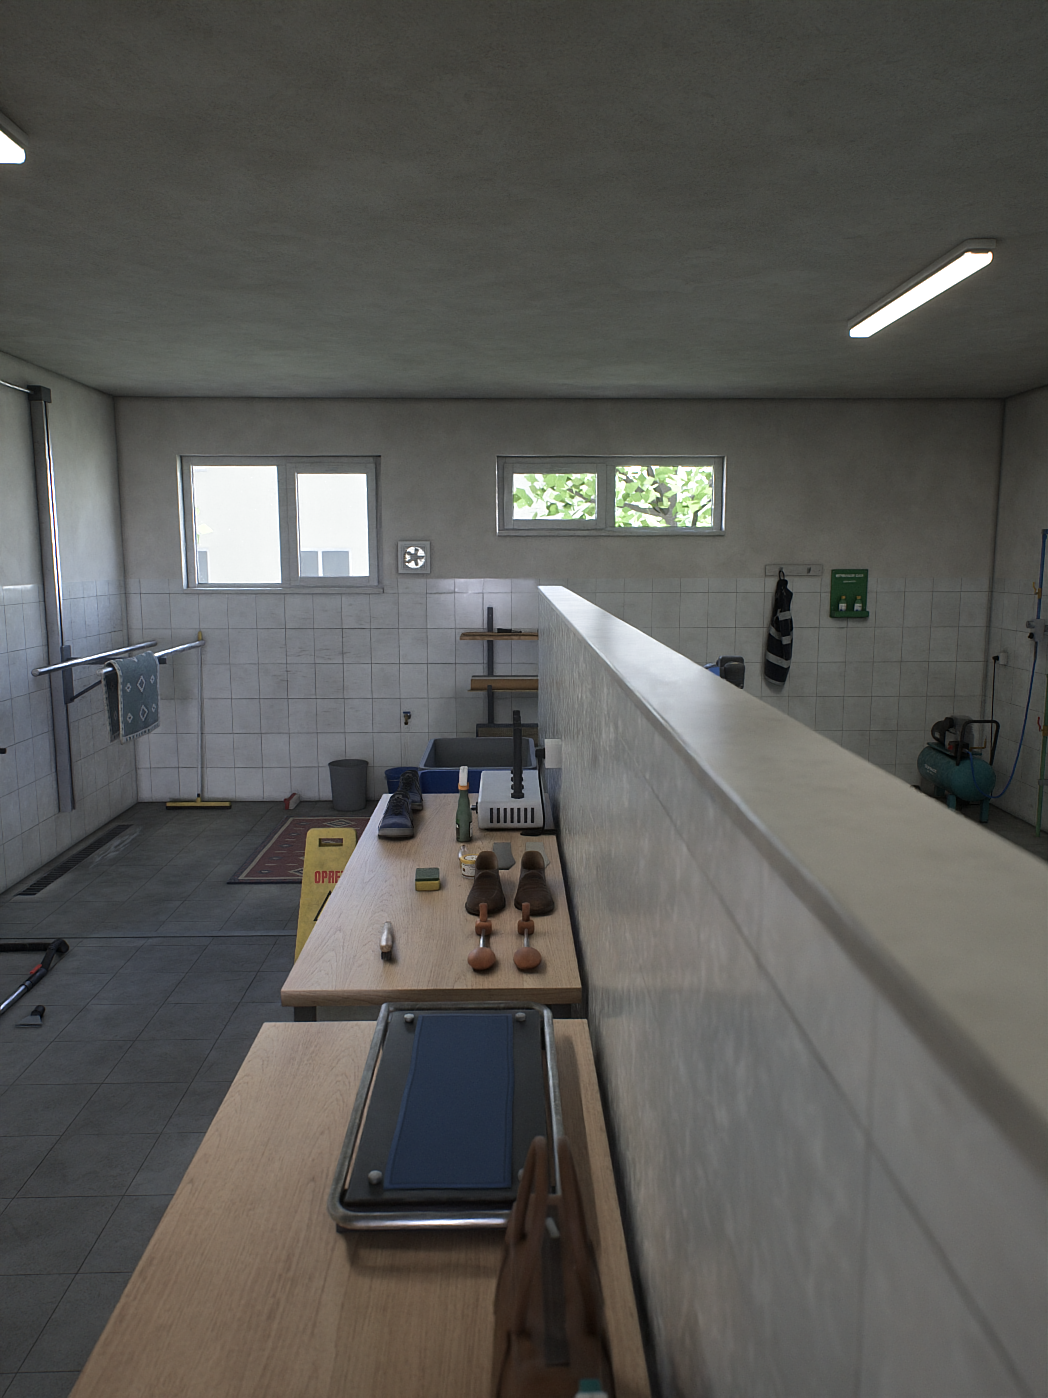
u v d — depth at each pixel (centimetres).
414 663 710.6
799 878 53.8
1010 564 684.8
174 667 707.7
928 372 592.8
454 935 234.3
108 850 602.8
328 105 240.1
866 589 708.5
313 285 399.0
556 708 340.1
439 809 350.2
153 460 687.0
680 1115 96.5
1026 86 232.0
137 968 431.0
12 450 541.4
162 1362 111.3
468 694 714.5
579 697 230.2
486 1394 106.9
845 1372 49.5
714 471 705.2
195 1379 109.0
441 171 280.9
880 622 712.9
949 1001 37.5
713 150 266.8
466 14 200.0
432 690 713.6
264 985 413.4
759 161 274.3
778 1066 61.3
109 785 669.4
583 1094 165.4
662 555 703.0
